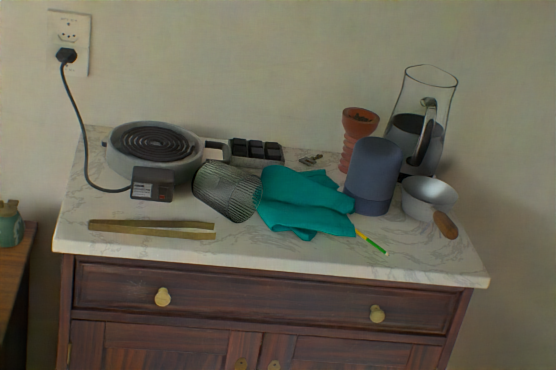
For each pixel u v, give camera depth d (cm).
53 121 157.5
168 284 129.5
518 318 193.6
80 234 123.8
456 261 135.5
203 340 135.9
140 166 134.6
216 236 129.7
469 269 134.0
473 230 179.7
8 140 158.7
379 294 134.5
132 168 135.9
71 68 151.3
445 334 141.3
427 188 151.4
